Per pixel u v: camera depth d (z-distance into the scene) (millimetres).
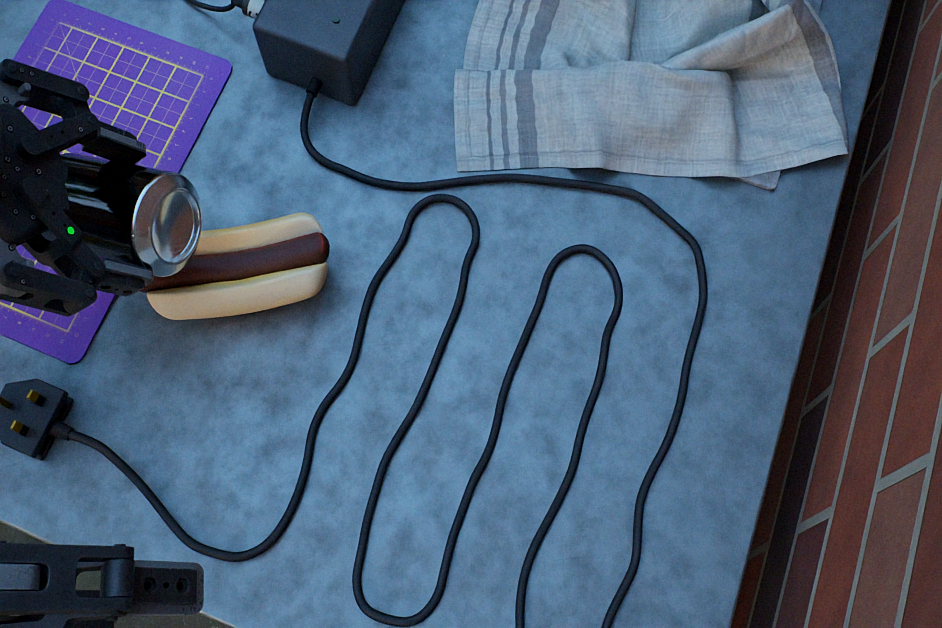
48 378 713
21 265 544
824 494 682
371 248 747
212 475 688
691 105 752
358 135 781
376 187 765
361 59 762
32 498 683
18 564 371
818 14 817
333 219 755
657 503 678
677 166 764
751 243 745
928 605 455
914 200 703
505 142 775
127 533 674
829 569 616
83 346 719
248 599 658
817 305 907
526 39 801
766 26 738
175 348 720
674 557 665
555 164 769
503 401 698
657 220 753
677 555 666
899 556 509
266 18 745
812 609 623
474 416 701
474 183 761
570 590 659
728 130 755
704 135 760
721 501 678
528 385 708
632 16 783
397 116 786
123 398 708
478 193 762
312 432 691
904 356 609
